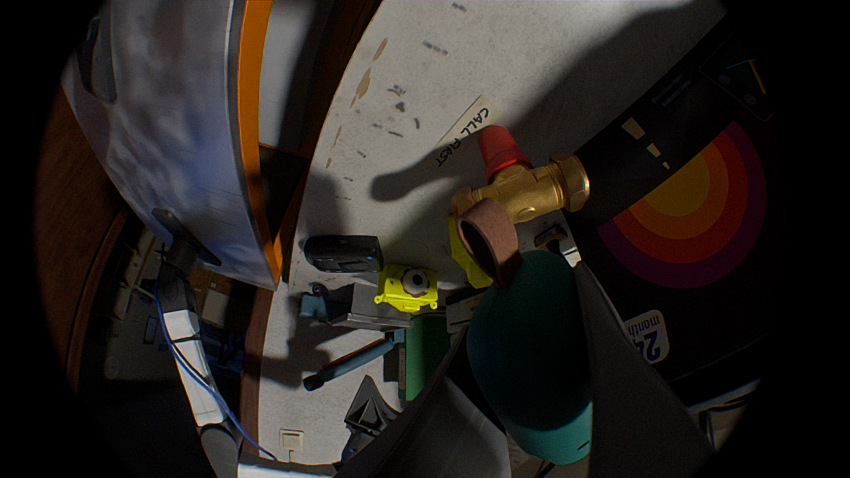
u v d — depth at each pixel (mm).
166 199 171
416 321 726
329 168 180
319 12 290
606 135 125
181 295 201
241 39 76
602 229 119
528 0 65
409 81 119
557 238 250
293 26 304
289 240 566
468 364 59
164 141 104
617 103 105
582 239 133
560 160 93
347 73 112
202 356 193
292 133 561
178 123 96
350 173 186
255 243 266
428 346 696
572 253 327
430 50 101
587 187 88
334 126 145
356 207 226
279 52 351
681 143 62
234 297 1663
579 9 59
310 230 265
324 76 508
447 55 103
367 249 261
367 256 265
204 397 149
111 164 89
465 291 449
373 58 104
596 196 129
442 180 194
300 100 475
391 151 167
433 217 242
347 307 564
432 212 234
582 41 77
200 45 57
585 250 128
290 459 328
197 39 53
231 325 1504
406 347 653
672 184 70
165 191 158
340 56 462
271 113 493
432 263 347
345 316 397
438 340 730
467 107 133
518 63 102
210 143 122
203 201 182
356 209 229
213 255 317
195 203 184
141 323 1091
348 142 158
